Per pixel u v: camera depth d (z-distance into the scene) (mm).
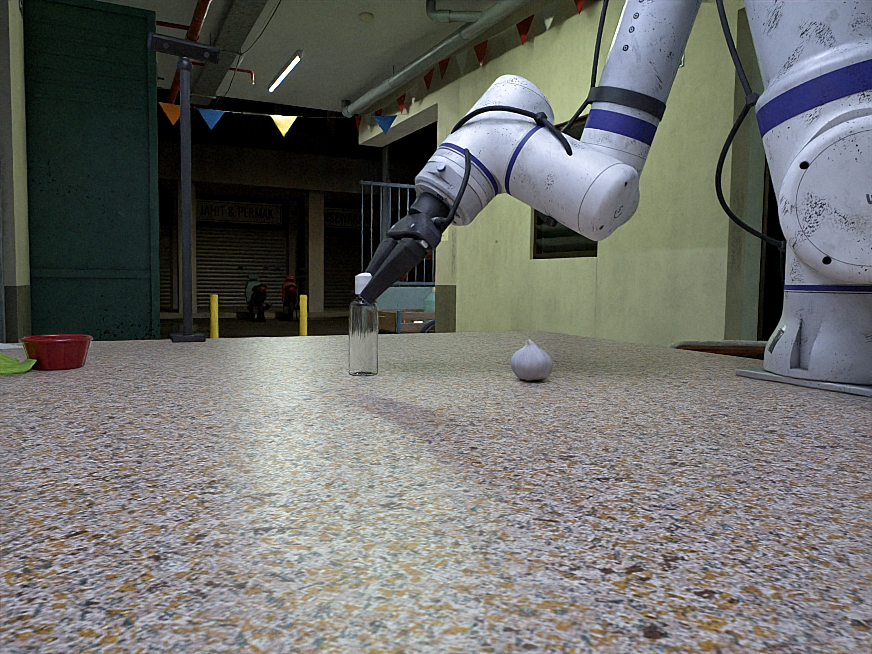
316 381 791
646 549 305
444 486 394
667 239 3565
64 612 240
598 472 427
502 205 5059
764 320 7224
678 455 472
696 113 3375
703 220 3346
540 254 4673
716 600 256
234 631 229
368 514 345
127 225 2837
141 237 2864
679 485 402
